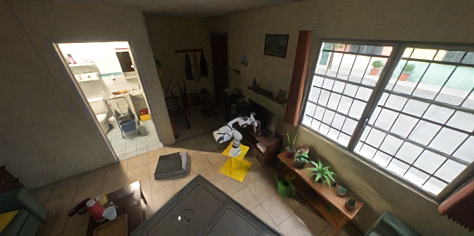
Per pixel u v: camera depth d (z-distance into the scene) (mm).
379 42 1291
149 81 2536
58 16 1764
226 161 2795
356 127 1611
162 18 3617
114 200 1751
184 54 4203
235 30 3012
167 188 2336
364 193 1688
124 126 3337
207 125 3878
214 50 4083
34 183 2300
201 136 3477
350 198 1574
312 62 1820
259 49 2555
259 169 2646
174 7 2183
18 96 1859
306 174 2006
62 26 1810
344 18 1437
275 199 2177
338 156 1838
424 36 1067
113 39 2088
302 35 1724
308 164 2155
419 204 1316
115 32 2072
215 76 4481
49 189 2331
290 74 2139
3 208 1605
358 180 1708
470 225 1056
